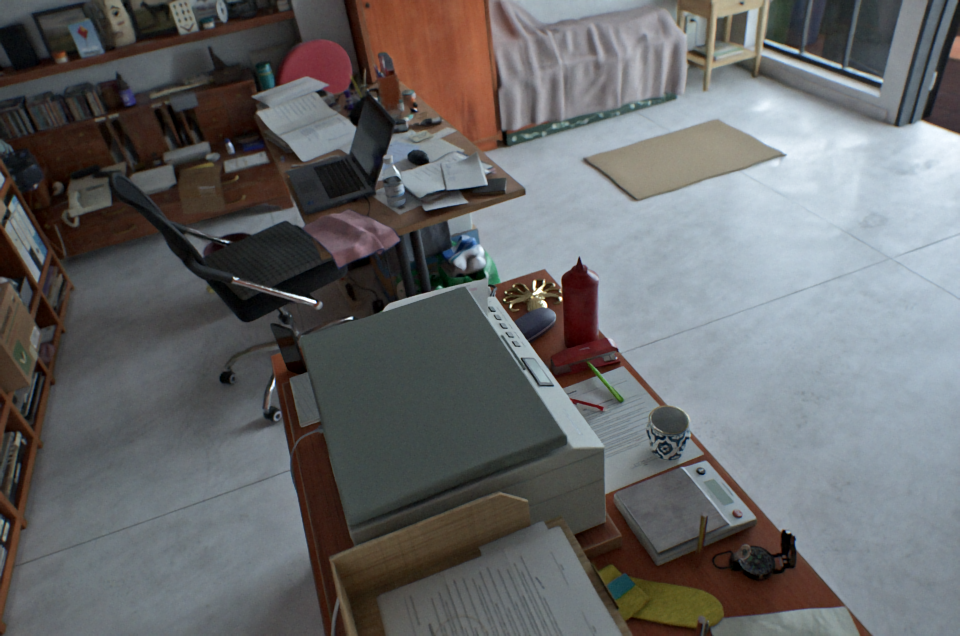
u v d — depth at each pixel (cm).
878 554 184.0
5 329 246.9
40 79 368.8
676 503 115.9
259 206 406.0
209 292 335.6
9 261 298.9
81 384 291.9
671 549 110.1
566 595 91.3
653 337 265.9
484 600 92.3
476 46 384.7
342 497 95.9
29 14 351.4
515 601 91.6
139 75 384.2
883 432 215.6
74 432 268.0
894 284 271.3
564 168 391.2
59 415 277.5
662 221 331.8
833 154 361.0
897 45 360.6
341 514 123.9
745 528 113.5
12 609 207.2
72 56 356.5
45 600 208.2
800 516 196.4
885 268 280.0
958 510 190.9
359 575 93.6
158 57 382.5
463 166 234.8
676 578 109.0
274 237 256.1
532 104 412.8
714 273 293.2
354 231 211.0
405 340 122.0
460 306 127.9
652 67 426.3
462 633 89.1
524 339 125.7
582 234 332.6
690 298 281.9
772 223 317.3
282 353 159.7
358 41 379.0
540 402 105.2
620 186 363.2
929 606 171.4
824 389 233.1
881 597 174.8
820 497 200.4
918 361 237.2
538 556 96.4
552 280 178.2
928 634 166.3
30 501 241.8
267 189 388.1
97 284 358.1
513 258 324.2
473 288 137.2
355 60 392.8
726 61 444.5
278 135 273.4
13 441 250.2
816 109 406.8
